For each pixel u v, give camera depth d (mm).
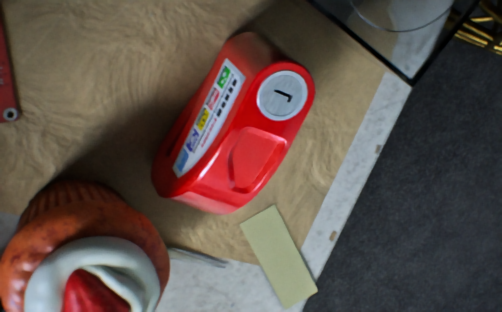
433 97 1395
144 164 391
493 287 1639
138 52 366
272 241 435
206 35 375
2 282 339
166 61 373
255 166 345
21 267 334
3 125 359
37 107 361
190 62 377
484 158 1491
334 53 402
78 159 378
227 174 341
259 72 322
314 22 391
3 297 342
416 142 1422
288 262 444
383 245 1493
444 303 1609
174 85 379
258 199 421
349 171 436
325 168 427
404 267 1533
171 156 371
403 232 1497
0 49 343
